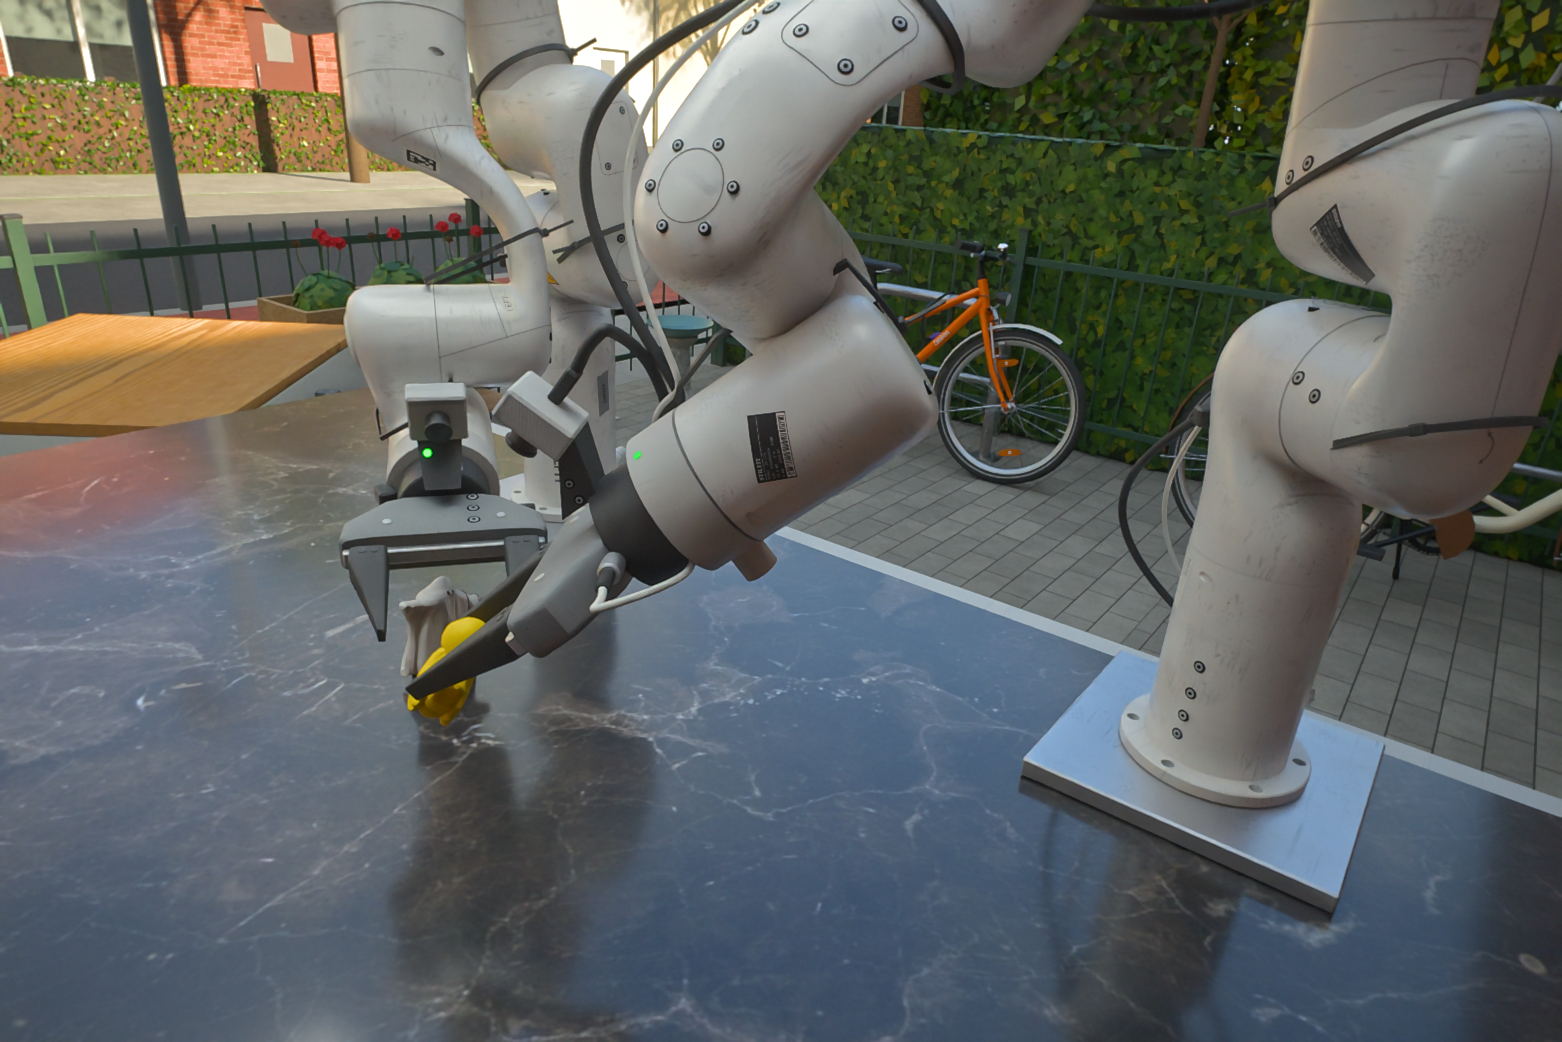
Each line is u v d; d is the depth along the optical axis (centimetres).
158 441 116.9
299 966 49.4
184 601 82.4
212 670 73.2
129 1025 45.8
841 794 64.6
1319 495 58.7
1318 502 58.5
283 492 105.1
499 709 70.9
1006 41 41.1
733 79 38.8
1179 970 52.8
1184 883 58.9
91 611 80.0
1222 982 52.2
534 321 70.3
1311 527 58.0
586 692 73.7
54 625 77.6
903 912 55.4
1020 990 50.9
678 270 39.9
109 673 72.0
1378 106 48.8
